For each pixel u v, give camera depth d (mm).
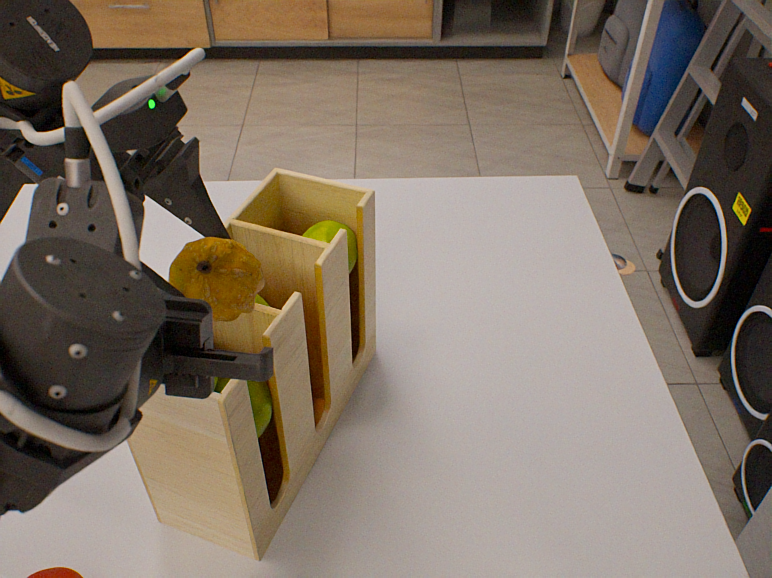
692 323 1903
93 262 300
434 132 2813
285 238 702
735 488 1611
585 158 2674
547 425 842
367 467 797
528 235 1114
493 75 3191
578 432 834
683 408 1797
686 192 1934
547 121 2882
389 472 793
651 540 734
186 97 3019
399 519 750
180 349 405
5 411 259
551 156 2683
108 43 3176
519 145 2742
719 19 2096
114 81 3126
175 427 600
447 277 1038
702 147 1838
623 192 2510
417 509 759
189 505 690
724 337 1857
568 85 3121
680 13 2351
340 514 754
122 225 324
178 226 1126
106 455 807
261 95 3037
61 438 275
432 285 1025
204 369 396
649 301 2090
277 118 2890
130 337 277
